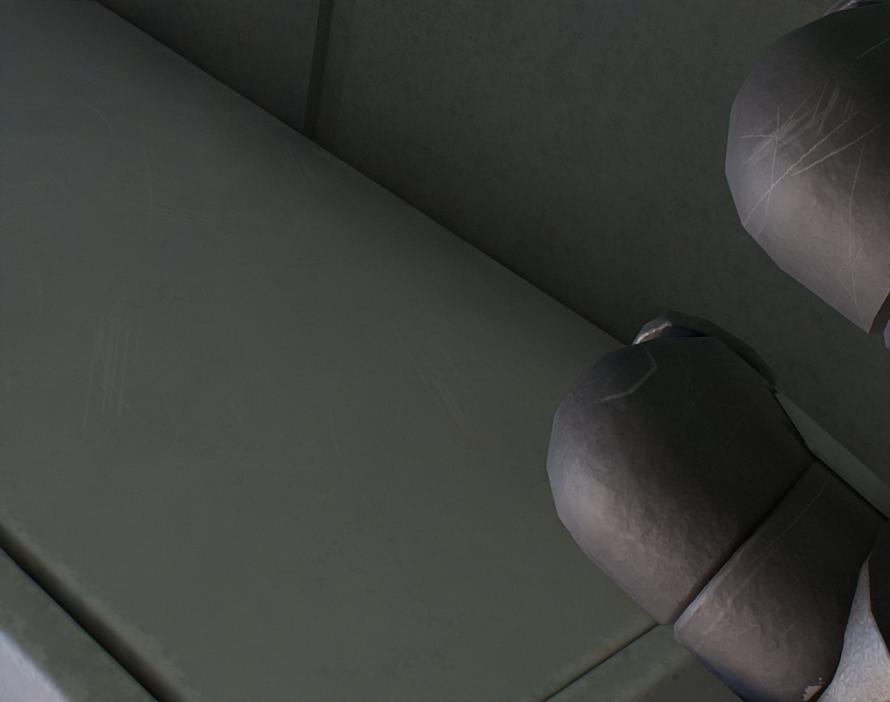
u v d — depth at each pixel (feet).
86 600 1.285
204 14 2.040
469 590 1.365
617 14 1.609
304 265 1.727
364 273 1.735
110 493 1.388
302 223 1.796
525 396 1.603
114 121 1.910
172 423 1.478
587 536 0.513
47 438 1.432
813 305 1.550
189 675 1.238
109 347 1.554
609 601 1.383
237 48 2.016
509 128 1.748
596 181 1.688
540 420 1.575
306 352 1.601
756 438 0.494
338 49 1.914
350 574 1.357
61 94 1.941
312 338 1.622
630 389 0.503
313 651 1.279
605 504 0.501
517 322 1.708
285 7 1.934
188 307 1.629
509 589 1.375
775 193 0.457
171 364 1.549
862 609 0.471
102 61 2.027
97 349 1.548
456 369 1.620
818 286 0.469
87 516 1.360
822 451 0.503
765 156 0.457
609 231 1.695
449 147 1.817
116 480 1.402
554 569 1.404
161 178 1.823
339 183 1.881
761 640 0.486
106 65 2.020
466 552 1.403
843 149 0.442
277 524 1.392
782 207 0.457
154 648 1.254
